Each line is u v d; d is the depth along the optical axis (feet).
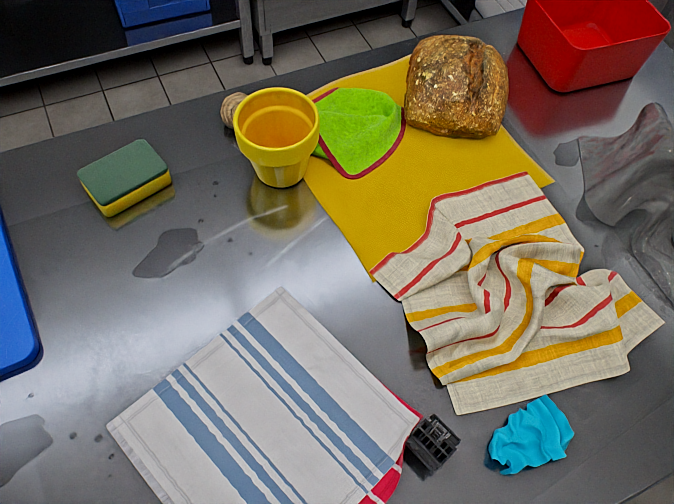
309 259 2.319
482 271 2.192
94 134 2.593
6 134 6.351
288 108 2.424
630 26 2.978
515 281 2.213
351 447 1.935
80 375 2.022
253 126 2.418
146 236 2.332
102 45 6.222
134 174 2.359
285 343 2.114
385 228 2.412
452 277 2.306
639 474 1.956
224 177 2.509
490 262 2.303
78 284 2.204
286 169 2.338
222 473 1.870
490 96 2.540
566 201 2.547
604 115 2.840
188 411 1.966
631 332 2.223
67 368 2.033
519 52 3.048
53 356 2.052
